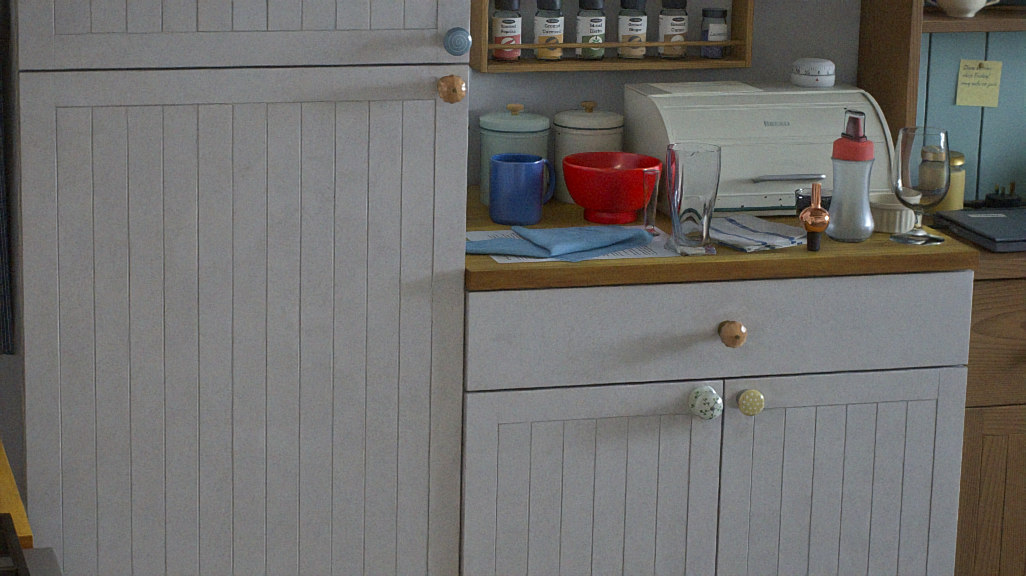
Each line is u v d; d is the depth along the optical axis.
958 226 4.082
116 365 3.448
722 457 3.716
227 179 3.434
